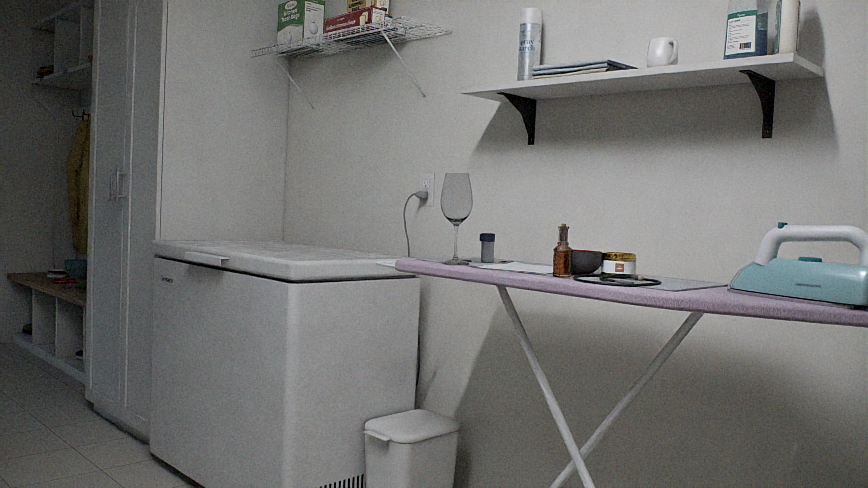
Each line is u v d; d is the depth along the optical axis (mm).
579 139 2108
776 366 1719
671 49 1781
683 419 1886
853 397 1599
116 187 2935
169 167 2794
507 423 2303
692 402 1869
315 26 2871
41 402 3434
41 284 4209
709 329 1836
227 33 2923
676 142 1897
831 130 1629
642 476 1970
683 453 1886
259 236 3099
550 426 2186
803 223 1674
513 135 2280
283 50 2757
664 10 1916
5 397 3479
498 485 2331
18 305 4716
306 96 3061
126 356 2988
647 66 1819
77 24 4436
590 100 2081
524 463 2256
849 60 1601
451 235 2472
